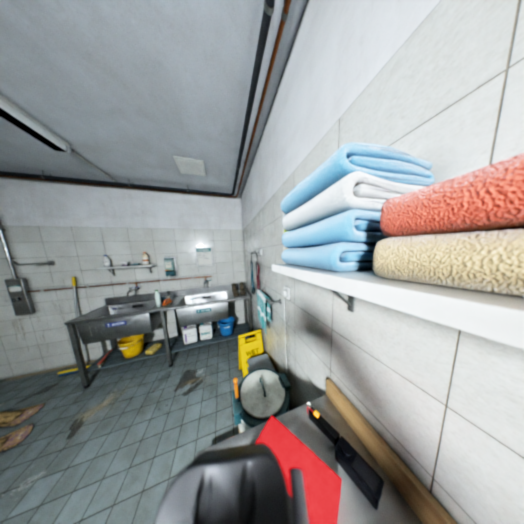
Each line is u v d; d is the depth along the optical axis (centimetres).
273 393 84.4
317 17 50.4
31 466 97.6
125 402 138.6
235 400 82.1
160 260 209.6
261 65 73.1
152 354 178.9
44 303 175.3
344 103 43.0
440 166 25.7
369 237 21.2
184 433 112.5
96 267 187.0
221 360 188.9
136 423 120.6
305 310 73.3
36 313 174.1
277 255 104.1
